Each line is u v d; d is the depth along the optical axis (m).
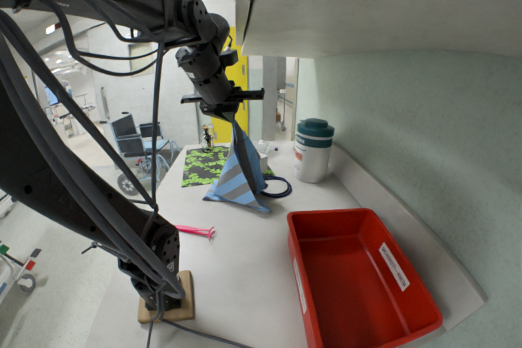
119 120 1.834
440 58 0.191
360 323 0.217
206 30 0.201
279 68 2.762
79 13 0.089
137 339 0.199
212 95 0.305
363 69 0.410
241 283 0.294
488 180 0.148
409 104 0.288
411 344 0.171
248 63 2.212
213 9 1.803
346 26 0.216
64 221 0.097
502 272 0.113
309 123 0.500
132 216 0.163
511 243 0.107
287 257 0.339
